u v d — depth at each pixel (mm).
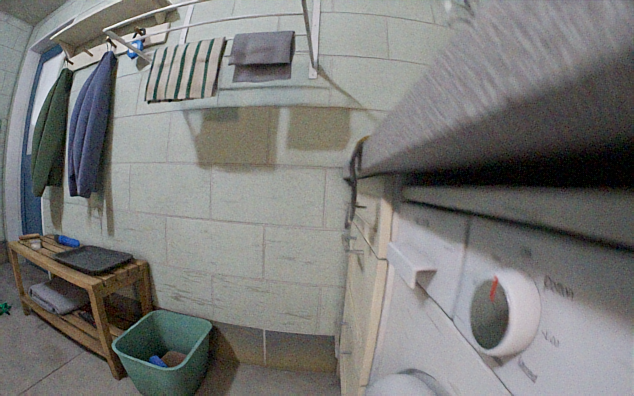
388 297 413
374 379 421
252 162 952
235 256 971
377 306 416
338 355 576
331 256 946
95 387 569
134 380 627
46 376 463
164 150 978
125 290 1025
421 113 130
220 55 719
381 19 894
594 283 56
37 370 455
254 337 982
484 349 106
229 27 939
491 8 53
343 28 907
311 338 965
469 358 148
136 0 793
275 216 954
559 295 77
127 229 1007
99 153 919
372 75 908
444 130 101
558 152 95
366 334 434
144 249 1004
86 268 699
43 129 880
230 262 974
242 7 931
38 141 858
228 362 991
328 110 926
